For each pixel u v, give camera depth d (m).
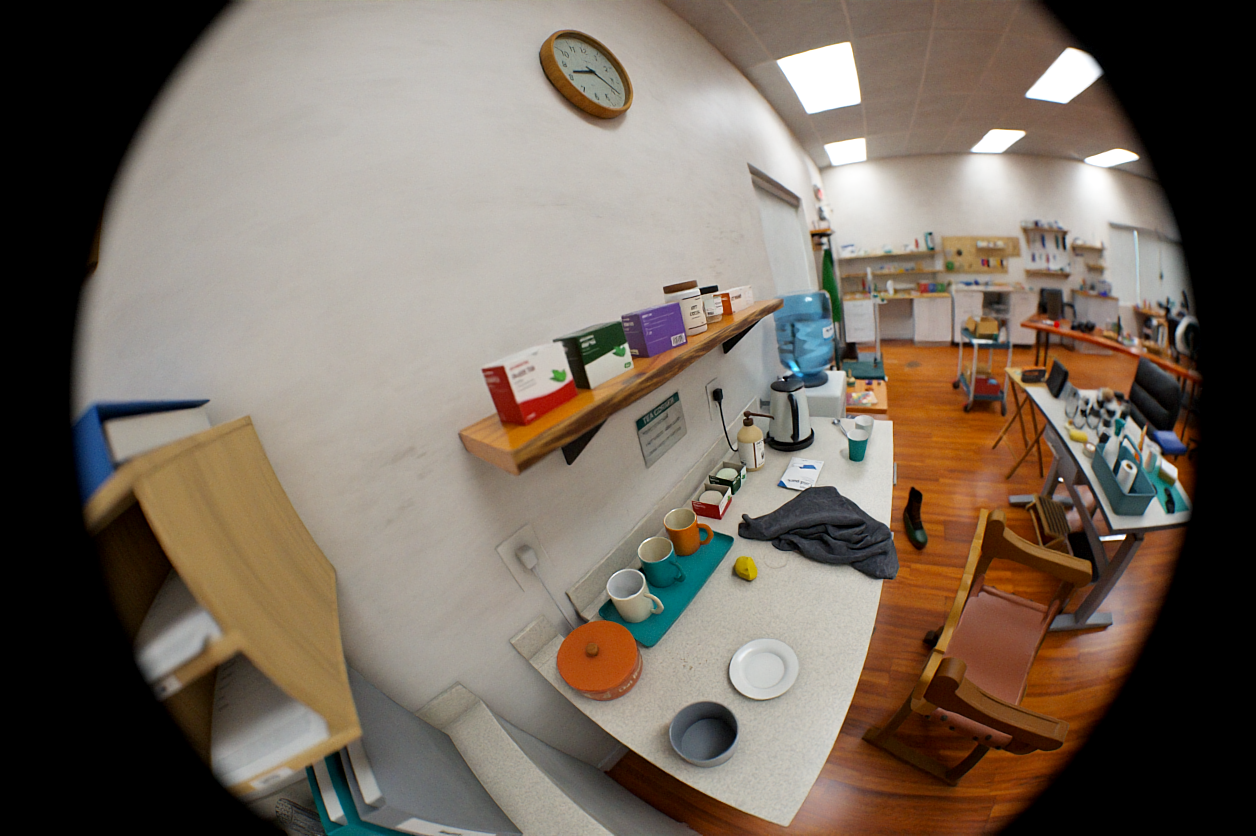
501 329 0.513
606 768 0.700
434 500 0.429
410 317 0.396
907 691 0.639
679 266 0.905
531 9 0.418
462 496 0.465
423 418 0.419
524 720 0.509
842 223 4.241
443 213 0.412
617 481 0.739
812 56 1.233
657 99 0.810
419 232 0.388
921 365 3.225
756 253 1.404
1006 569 0.794
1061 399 0.735
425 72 0.314
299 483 0.272
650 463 0.824
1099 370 1.236
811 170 3.329
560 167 0.571
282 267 0.239
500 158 0.469
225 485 0.120
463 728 0.361
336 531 0.307
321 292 0.290
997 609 0.478
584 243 0.637
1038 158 1.362
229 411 0.194
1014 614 0.415
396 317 0.379
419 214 0.382
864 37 0.884
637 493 0.795
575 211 0.612
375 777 0.102
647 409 0.813
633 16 0.692
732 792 0.225
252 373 0.221
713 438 1.089
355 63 0.212
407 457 0.399
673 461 0.909
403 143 0.333
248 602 0.084
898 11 0.530
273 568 0.143
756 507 0.839
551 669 0.503
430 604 0.404
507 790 0.248
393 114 0.303
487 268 0.483
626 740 0.346
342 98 0.226
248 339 0.213
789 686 0.362
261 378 0.232
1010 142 1.449
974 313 2.979
